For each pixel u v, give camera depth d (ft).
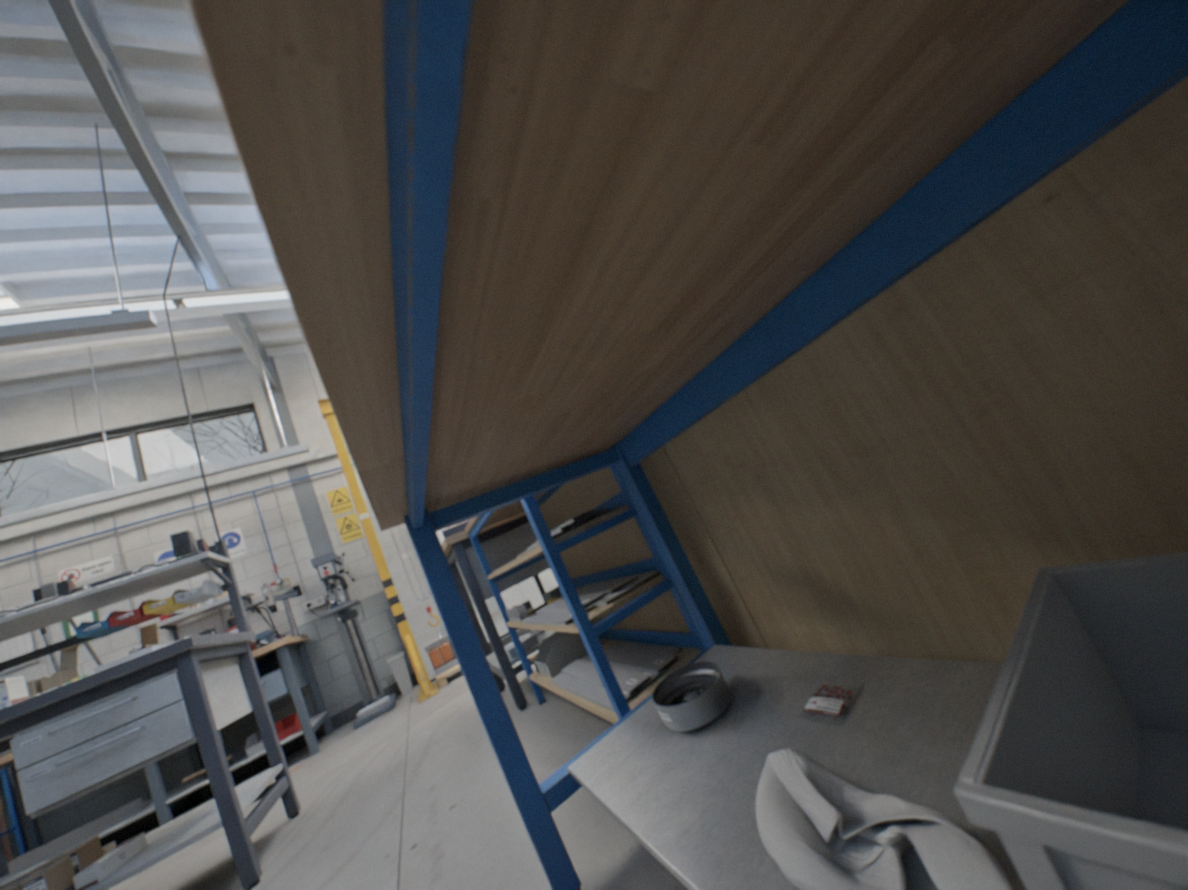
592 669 4.387
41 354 9.792
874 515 2.125
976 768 0.694
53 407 10.432
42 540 9.397
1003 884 0.810
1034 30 0.884
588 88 0.607
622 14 0.529
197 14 0.356
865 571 2.258
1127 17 0.908
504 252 0.856
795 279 1.773
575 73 0.577
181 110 7.048
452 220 0.723
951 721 1.425
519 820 3.137
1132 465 1.307
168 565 5.248
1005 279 1.444
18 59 5.378
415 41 0.382
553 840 2.228
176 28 6.017
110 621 4.917
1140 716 1.034
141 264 8.939
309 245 0.640
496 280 0.927
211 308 8.825
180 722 4.072
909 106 0.975
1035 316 1.407
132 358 11.031
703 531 3.322
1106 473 1.367
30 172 6.494
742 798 1.554
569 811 2.974
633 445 3.355
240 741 9.727
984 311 1.522
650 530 3.472
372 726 9.006
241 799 4.469
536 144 0.658
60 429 10.341
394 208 0.613
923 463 1.861
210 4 0.354
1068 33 0.941
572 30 0.522
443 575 2.524
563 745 4.062
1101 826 0.512
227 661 5.450
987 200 1.257
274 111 0.459
